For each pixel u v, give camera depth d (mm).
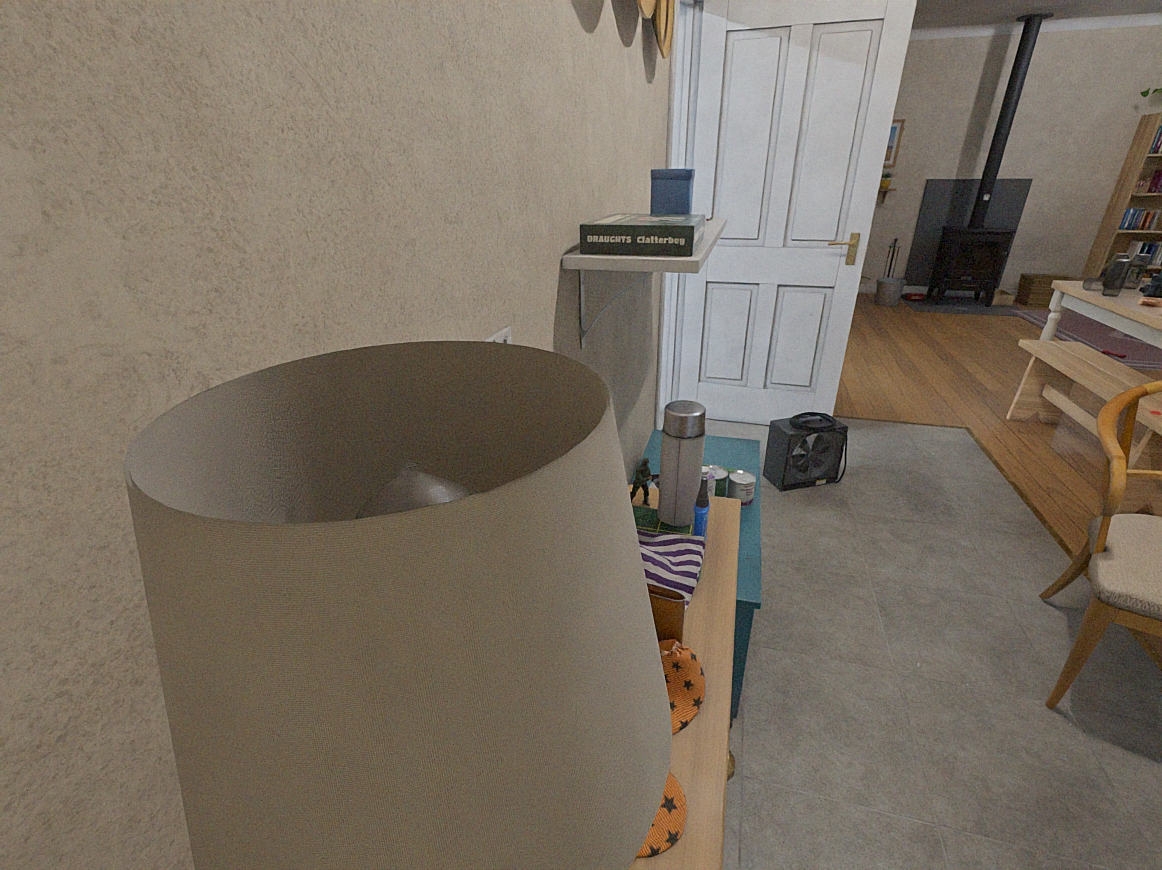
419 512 156
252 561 153
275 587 155
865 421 3176
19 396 248
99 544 287
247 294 356
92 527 282
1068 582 1735
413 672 168
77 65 255
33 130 242
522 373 317
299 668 162
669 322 3081
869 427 3100
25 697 262
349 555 153
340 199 427
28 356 249
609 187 1207
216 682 171
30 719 265
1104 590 1285
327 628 159
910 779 1303
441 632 167
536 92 768
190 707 182
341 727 168
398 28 471
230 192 337
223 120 327
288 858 186
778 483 2486
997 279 5642
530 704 190
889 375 3889
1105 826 1206
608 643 217
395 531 155
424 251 545
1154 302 2439
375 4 441
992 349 4432
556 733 200
